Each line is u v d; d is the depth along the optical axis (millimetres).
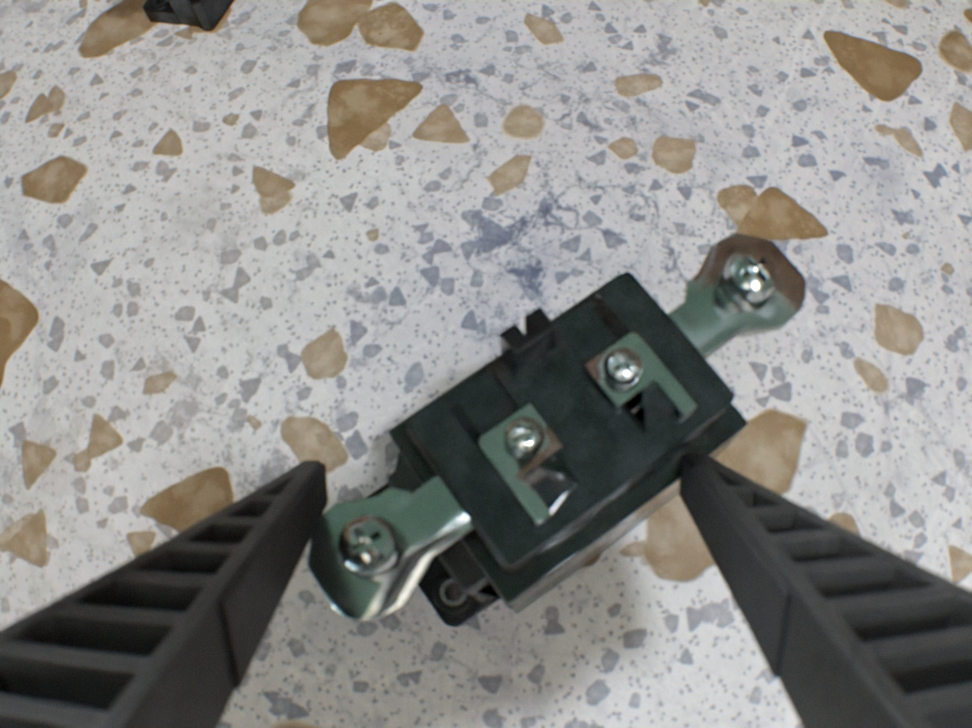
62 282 276
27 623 91
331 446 246
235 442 249
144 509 242
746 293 159
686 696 212
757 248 171
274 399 253
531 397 160
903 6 306
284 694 219
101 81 313
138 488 245
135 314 268
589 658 218
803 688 94
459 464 156
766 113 285
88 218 286
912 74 291
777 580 105
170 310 268
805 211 268
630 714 212
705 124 284
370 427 248
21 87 318
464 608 217
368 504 155
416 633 224
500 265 267
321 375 256
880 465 233
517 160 282
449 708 215
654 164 278
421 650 222
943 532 223
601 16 307
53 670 83
